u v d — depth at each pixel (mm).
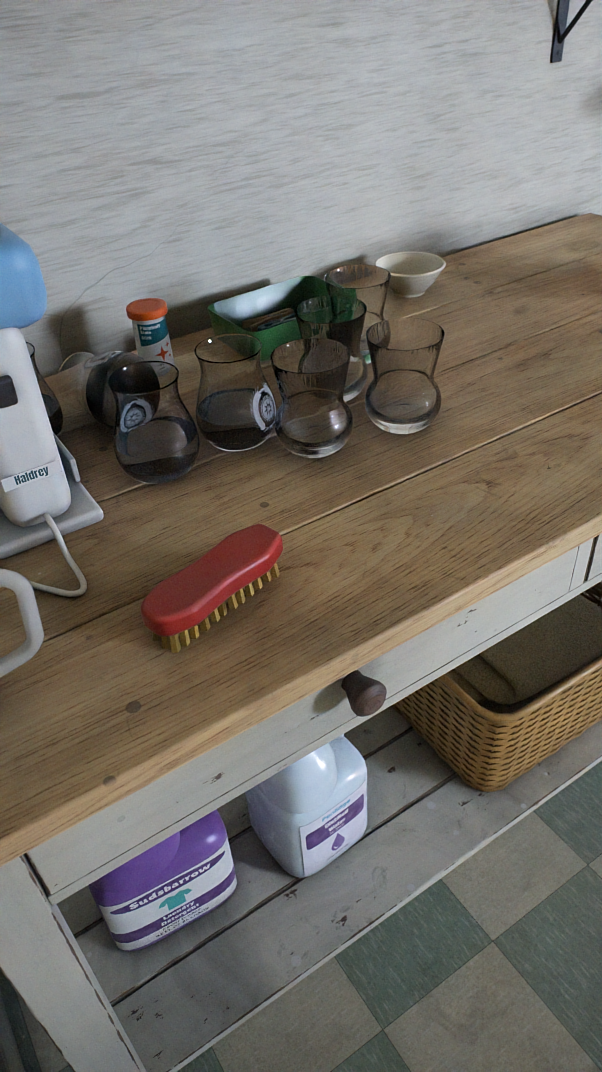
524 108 1173
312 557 643
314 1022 1169
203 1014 988
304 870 1104
